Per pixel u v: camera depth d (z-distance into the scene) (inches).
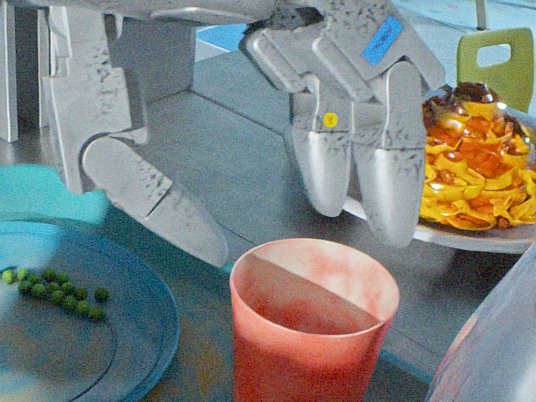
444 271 23.76
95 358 20.46
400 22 10.70
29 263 23.06
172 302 21.09
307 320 18.63
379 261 24.02
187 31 30.38
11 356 20.45
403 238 11.56
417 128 11.05
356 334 15.65
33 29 27.54
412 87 10.92
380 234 11.73
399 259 24.12
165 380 20.13
